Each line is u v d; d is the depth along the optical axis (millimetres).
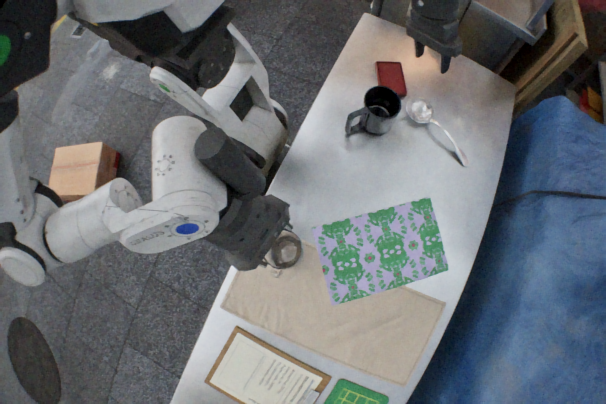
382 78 762
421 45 573
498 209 866
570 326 535
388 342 662
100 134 1587
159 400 1318
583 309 522
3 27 129
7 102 191
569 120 627
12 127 214
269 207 442
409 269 689
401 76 762
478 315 720
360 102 764
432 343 657
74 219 305
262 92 692
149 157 1545
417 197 718
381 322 671
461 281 680
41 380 1315
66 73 1702
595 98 1282
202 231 312
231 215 353
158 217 275
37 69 198
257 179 348
